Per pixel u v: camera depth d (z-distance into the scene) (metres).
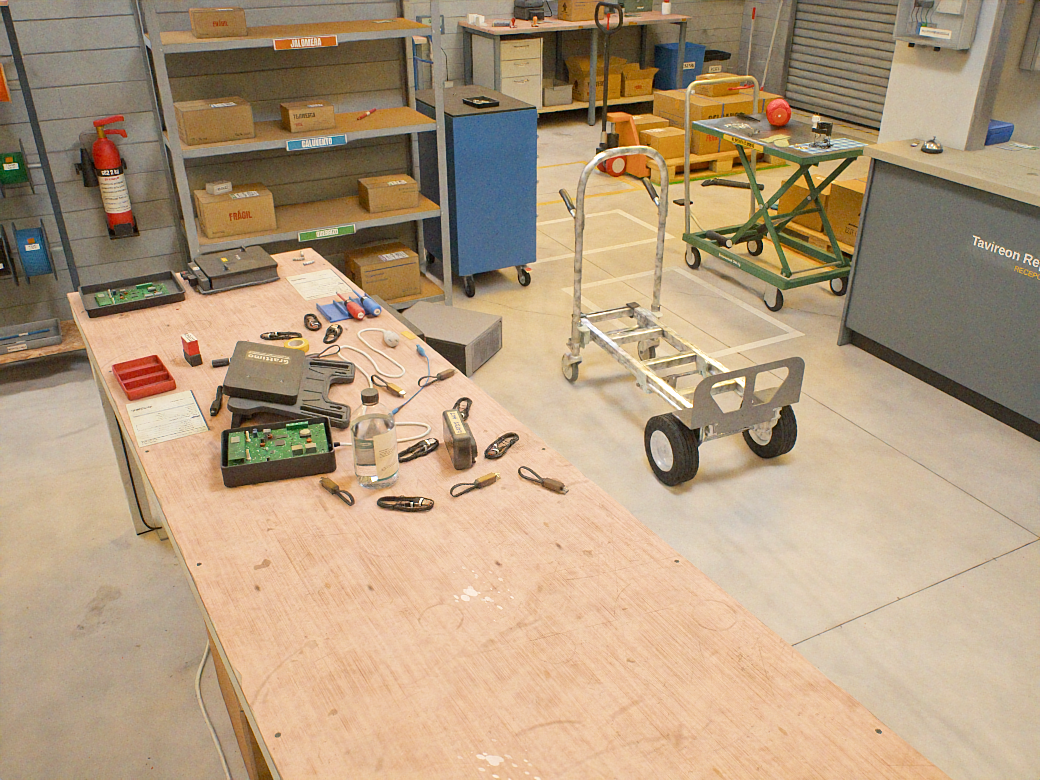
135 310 2.543
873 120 8.097
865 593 2.709
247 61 3.991
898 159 3.632
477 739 1.240
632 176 6.777
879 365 4.026
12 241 3.876
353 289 2.612
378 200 4.188
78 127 3.803
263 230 3.982
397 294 4.407
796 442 3.461
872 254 3.916
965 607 2.654
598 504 1.719
